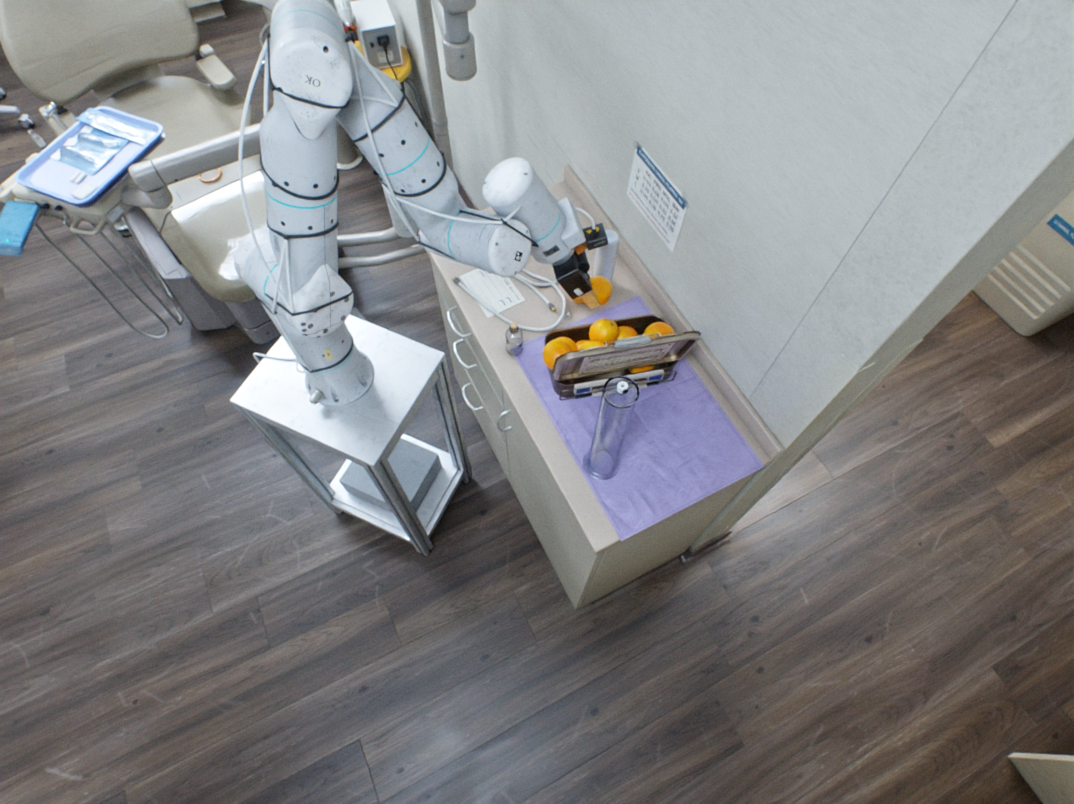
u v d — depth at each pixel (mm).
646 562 1727
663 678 1874
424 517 1950
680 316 1411
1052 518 2145
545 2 1415
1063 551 2089
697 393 1370
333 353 1250
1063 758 1611
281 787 1720
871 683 1878
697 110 1081
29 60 2084
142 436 2229
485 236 1025
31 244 2655
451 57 1078
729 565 2044
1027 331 2491
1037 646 1939
